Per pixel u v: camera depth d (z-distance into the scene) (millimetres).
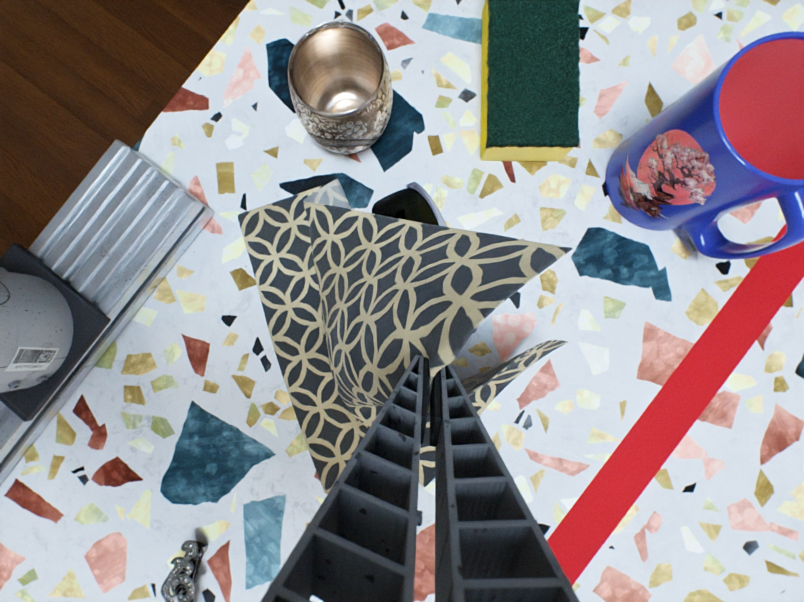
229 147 304
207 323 297
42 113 1211
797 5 291
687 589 271
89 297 271
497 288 122
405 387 100
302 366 290
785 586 268
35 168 1201
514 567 66
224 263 299
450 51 301
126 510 292
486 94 271
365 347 175
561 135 262
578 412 281
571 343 284
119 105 1201
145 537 290
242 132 305
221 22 1201
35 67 1221
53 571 292
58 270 273
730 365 278
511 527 61
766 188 194
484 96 284
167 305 299
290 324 293
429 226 201
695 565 271
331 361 236
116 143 277
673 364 280
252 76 307
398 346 142
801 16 290
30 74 1220
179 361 296
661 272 284
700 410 277
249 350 294
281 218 298
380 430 82
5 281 233
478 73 299
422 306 138
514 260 135
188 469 291
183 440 293
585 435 280
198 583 286
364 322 184
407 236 208
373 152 299
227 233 301
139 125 1194
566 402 282
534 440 281
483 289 124
